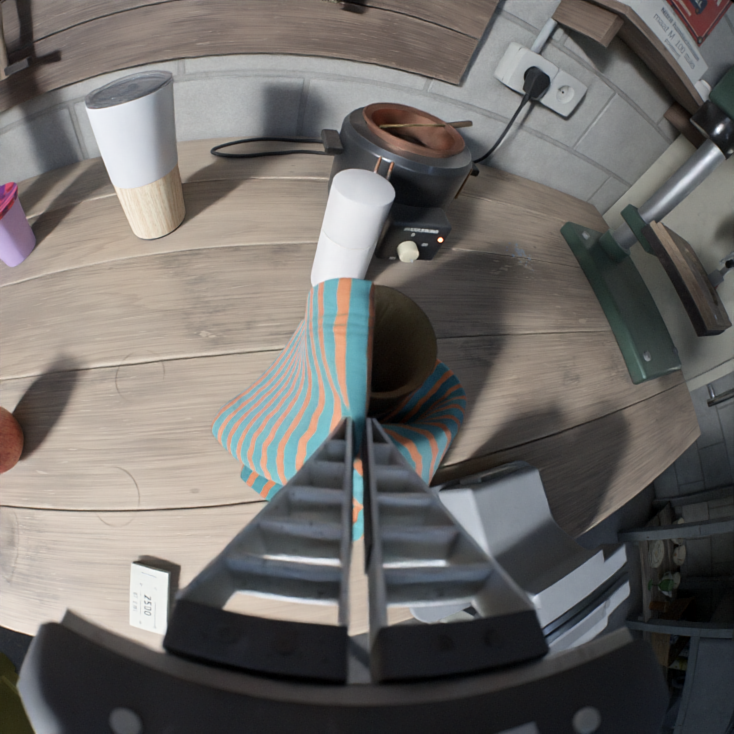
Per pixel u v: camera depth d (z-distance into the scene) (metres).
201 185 0.367
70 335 0.249
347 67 0.354
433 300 0.380
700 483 1.168
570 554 0.190
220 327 0.300
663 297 0.584
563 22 0.231
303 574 0.066
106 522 0.202
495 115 0.462
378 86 0.395
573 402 0.382
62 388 0.230
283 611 0.217
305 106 0.411
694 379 0.519
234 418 0.226
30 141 0.244
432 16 0.263
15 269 0.247
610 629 1.069
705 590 0.924
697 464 1.207
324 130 0.311
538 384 0.375
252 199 0.376
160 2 0.166
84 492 0.205
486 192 0.527
